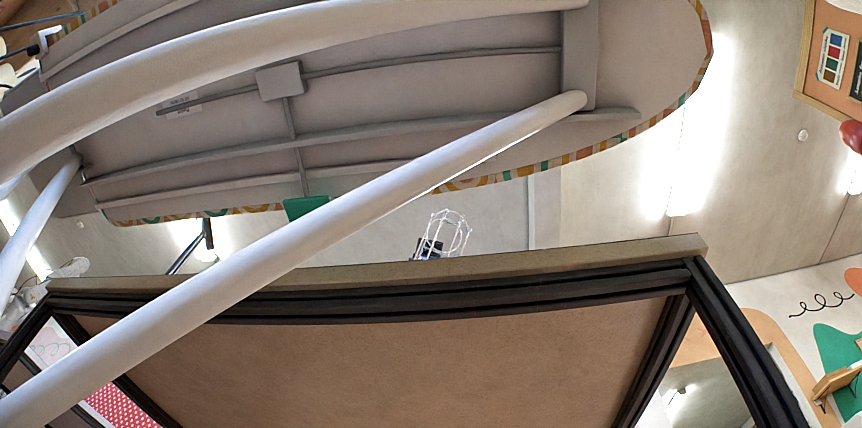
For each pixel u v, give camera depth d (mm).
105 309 464
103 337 134
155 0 333
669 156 2675
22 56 740
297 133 445
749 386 269
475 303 408
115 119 114
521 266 424
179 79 125
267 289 454
